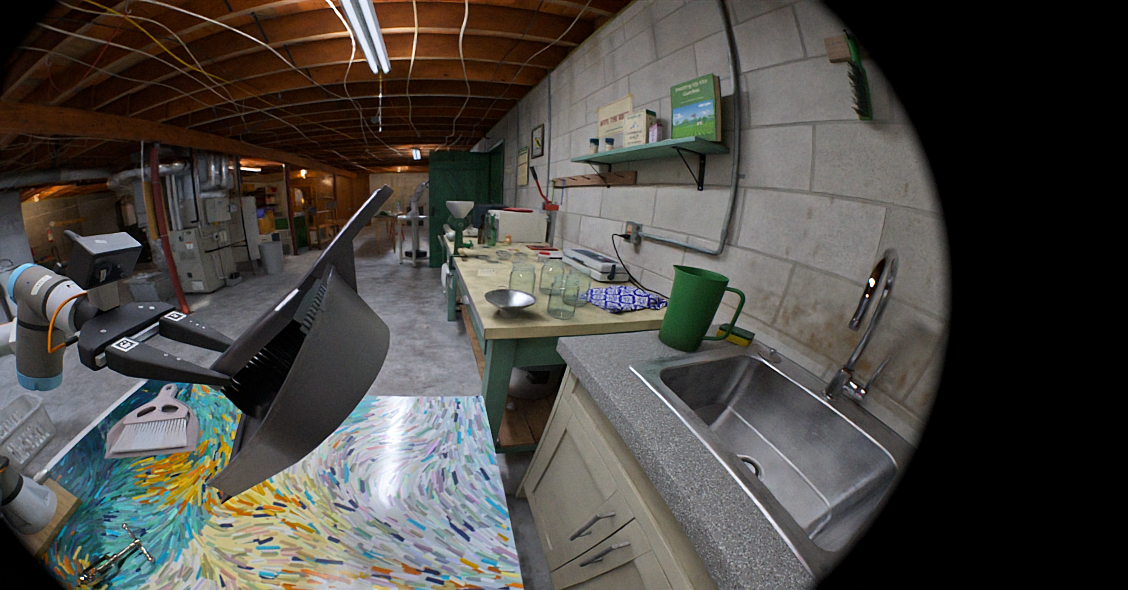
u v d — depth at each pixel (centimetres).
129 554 15.6
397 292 338.1
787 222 42.4
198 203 294.6
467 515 34.9
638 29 69.4
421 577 24.4
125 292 332.2
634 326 73.5
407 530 32.2
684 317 50.0
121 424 39.8
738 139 50.0
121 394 124.6
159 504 26.9
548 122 176.0
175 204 280.2
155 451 37.5
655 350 53.5
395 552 28.3
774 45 25.2
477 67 184.1
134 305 21.5
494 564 26.2
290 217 532.8
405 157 675.7
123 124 138.6
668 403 36.7
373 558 27.0
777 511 13.3
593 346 56.9
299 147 442.1
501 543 29.6
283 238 574.9
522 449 101.8
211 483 13.1
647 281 103.2
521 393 125.5
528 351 80.7
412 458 46.9
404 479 42.1
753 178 50.0
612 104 105.3
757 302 53.6
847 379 22.8
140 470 32.0
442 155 380.8
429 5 104.4
